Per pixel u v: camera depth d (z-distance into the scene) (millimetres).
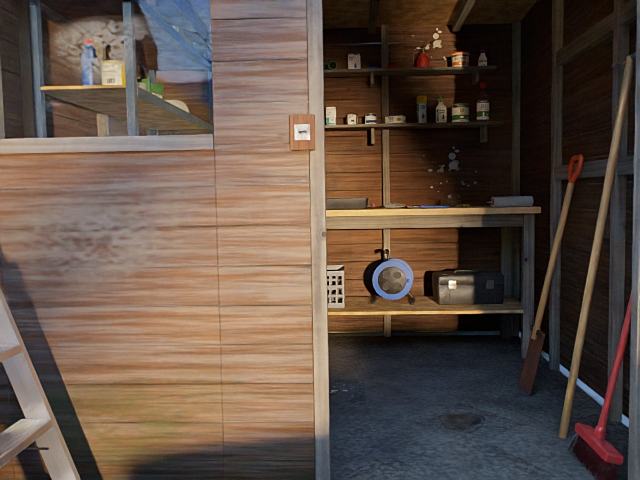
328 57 4000
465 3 3453
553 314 3239
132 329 1839
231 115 1780
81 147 1792
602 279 2689
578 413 2612
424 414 2632
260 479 1858
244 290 1817
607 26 2514
